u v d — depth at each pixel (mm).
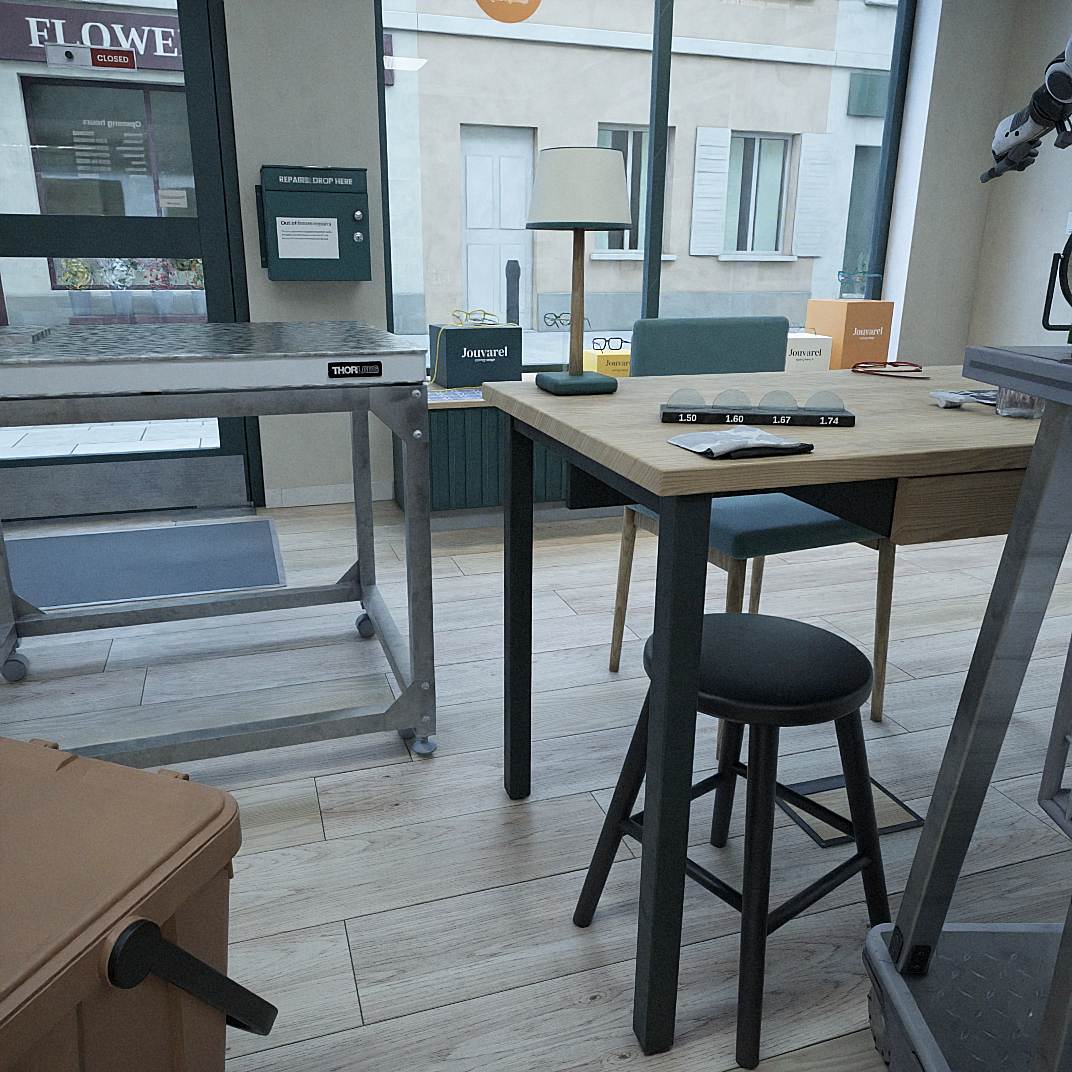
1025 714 1951
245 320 3309
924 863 971
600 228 1345
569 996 1196
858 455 922
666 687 954
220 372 1433
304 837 1519
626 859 1471
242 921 1326
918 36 3916
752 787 1071
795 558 2959
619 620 2085
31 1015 627
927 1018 976
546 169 1222
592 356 3666
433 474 3116
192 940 810
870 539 1751
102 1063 736
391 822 1562
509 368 3409
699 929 1318
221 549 2990
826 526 1689
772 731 1061
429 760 1755
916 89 3954
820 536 1683
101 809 830
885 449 950
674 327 1895
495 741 1826
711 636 1229
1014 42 3919
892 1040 1021
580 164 1200
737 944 1289
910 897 1006
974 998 1003
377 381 1517
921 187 3999
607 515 3421
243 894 1382
